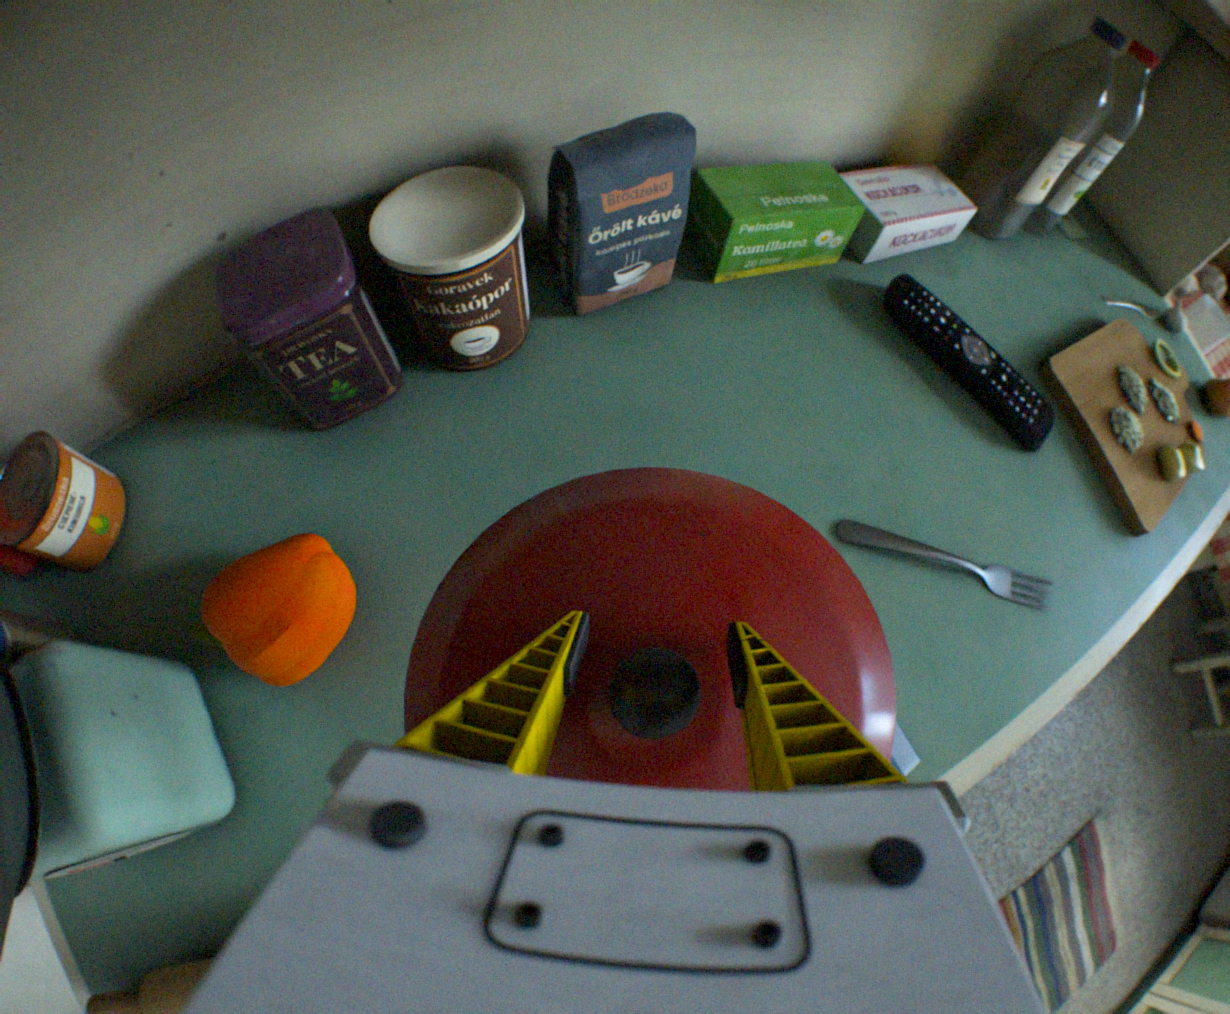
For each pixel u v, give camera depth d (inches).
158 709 9.09
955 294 16.76
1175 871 39.68
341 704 11.80
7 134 4.60
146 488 13.00
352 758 3.11
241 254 9.86
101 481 11.68
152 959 9.04
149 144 7.16
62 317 9.15
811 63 11.98
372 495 13.33
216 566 12.52
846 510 13.92
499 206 10.91
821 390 14.96
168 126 7.09
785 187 13.85
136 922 9.32
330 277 9.67
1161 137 14.32
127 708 8.10
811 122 14.44
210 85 6.87
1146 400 15.12
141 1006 7.00
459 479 13.57
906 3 9.95
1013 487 14.54
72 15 3.67
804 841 1.98
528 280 15.53
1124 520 14.56
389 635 12.36
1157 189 16.28
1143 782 43.57
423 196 10.97
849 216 14.23
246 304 9.44
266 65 7.18
